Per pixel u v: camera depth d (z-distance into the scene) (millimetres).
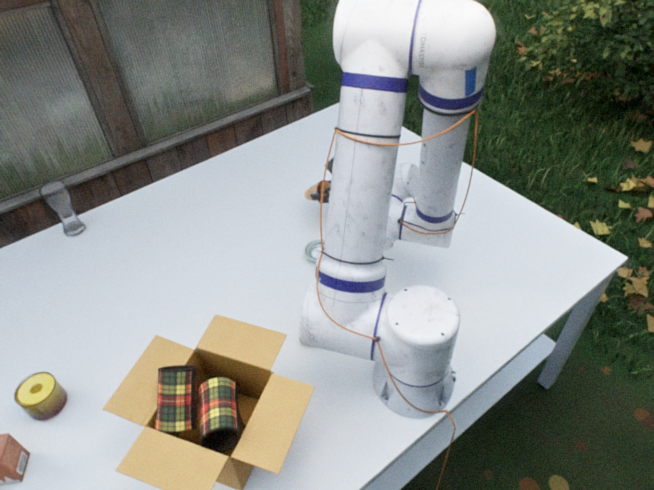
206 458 969
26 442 1187
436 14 878
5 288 1528
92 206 1979
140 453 979
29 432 1204
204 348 1146
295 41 2142
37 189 1827
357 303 1069
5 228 1822
